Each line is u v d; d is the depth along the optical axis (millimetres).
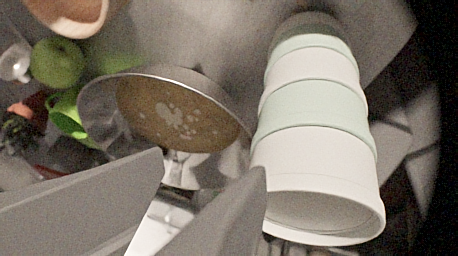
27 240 63
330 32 178
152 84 304
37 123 464
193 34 281
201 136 364
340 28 185
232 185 55
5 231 59
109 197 80
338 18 211
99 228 79
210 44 285
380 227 100
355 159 105
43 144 745
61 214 70
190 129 358
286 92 149
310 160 108
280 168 115
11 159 654
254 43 265
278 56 184
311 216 132
